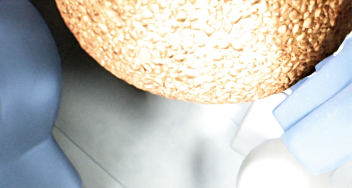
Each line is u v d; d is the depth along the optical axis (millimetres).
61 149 274
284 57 101
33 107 239
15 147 231
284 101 107
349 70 91
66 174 263
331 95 97
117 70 104
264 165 216
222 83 102
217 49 97
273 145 222
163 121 292
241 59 99
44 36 254
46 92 249
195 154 292
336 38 106
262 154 220
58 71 261
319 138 103
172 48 96
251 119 270
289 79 107
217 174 291
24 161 240
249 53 98
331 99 97
